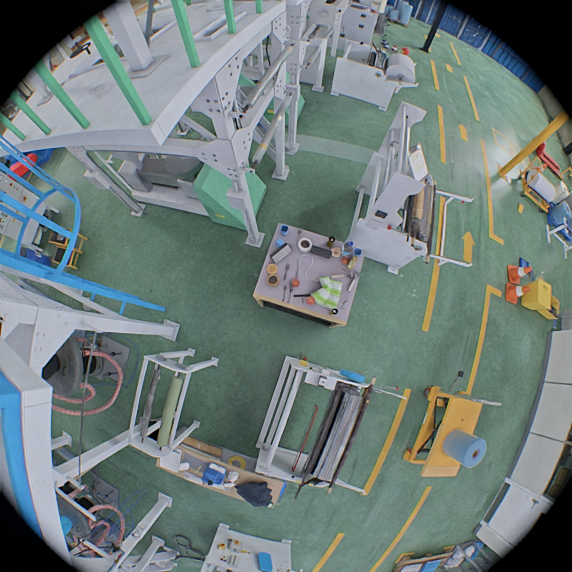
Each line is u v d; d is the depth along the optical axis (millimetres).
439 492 2623
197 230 3150
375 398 2861
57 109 753
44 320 1011
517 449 2644
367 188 3059
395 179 1550
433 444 2227
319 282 2277
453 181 3268
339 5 1253
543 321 2949
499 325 2957
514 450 2646
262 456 2453
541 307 2673
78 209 1189
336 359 2930
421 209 2172
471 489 2591
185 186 2719
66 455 2537
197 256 3103
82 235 3012
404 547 2467
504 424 2736
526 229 3179
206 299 3031
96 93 745
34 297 1042
